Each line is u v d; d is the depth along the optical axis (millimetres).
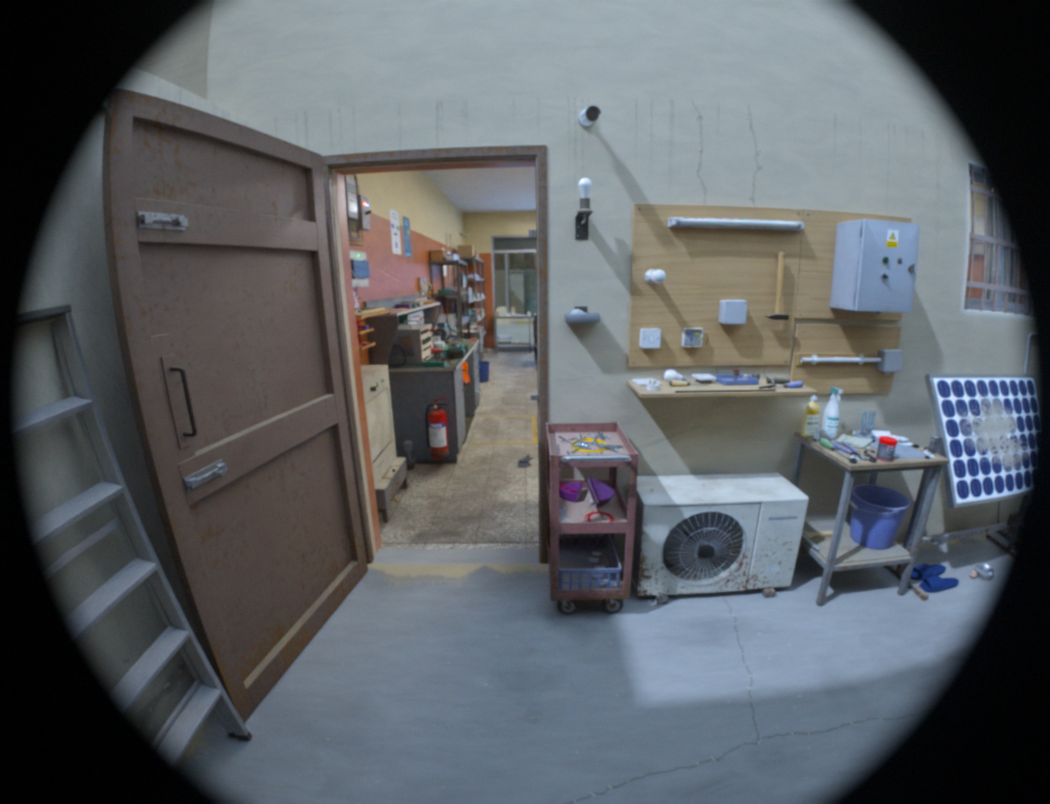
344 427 2108
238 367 1495
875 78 1772
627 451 1935
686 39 1764
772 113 1838
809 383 2139
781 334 2078
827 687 1531
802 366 2117
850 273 1874
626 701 1564
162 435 1168
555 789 1249
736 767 1272
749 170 1906
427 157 1897
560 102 1842
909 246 1772
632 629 1927
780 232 1957
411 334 3635
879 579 2118
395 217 4295
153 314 1158
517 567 2389
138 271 1068
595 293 2052
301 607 1841
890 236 1763
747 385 2012
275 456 1646
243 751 1310
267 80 1804
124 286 1031
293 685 1616
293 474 1802
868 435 2104
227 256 1416
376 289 3750
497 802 1210
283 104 1835
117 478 1091
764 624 1901
